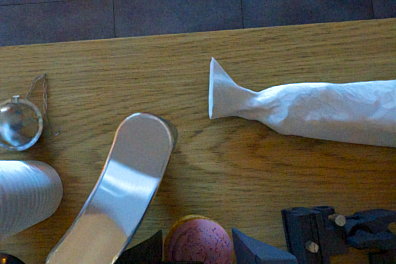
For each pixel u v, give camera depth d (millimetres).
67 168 261
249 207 256
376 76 262
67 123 264
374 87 239
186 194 258
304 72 263
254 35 267
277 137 260
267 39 266
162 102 264
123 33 1197
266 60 265
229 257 208
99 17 1204
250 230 254
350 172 256
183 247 204
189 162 259
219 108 242
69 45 269
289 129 243
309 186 256
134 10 1203
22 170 204
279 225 254
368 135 241
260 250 163
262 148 259
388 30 265
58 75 267
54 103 265
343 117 234
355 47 264
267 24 1189
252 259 163
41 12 1210
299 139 259
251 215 255
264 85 263
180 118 262
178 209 257
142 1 1205
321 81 262
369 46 264
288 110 238
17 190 183
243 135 260
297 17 1189
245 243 181
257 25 1190
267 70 264
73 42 270
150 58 267
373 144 252
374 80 262
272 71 264
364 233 220
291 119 239
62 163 261
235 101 244
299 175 257
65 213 258
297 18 1189
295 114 238
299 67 264
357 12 1186
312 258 220
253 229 254
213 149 260
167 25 1196
